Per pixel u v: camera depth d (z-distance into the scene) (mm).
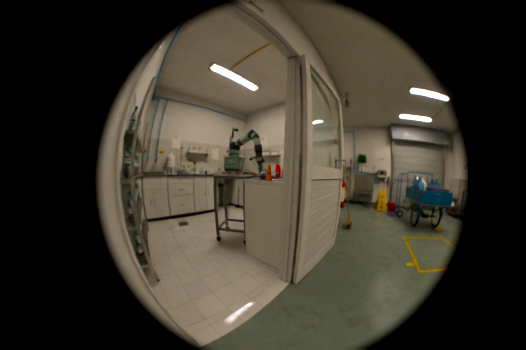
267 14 430
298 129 895
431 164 2551
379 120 3297
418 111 1879
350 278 943
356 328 379
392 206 2970
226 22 680
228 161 1620
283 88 2535
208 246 1418
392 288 625
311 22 760
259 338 385
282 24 592
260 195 1244
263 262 1270
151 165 1910
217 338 310
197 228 1859
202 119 2848
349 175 4536
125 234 166
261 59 1584
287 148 951
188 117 2509
